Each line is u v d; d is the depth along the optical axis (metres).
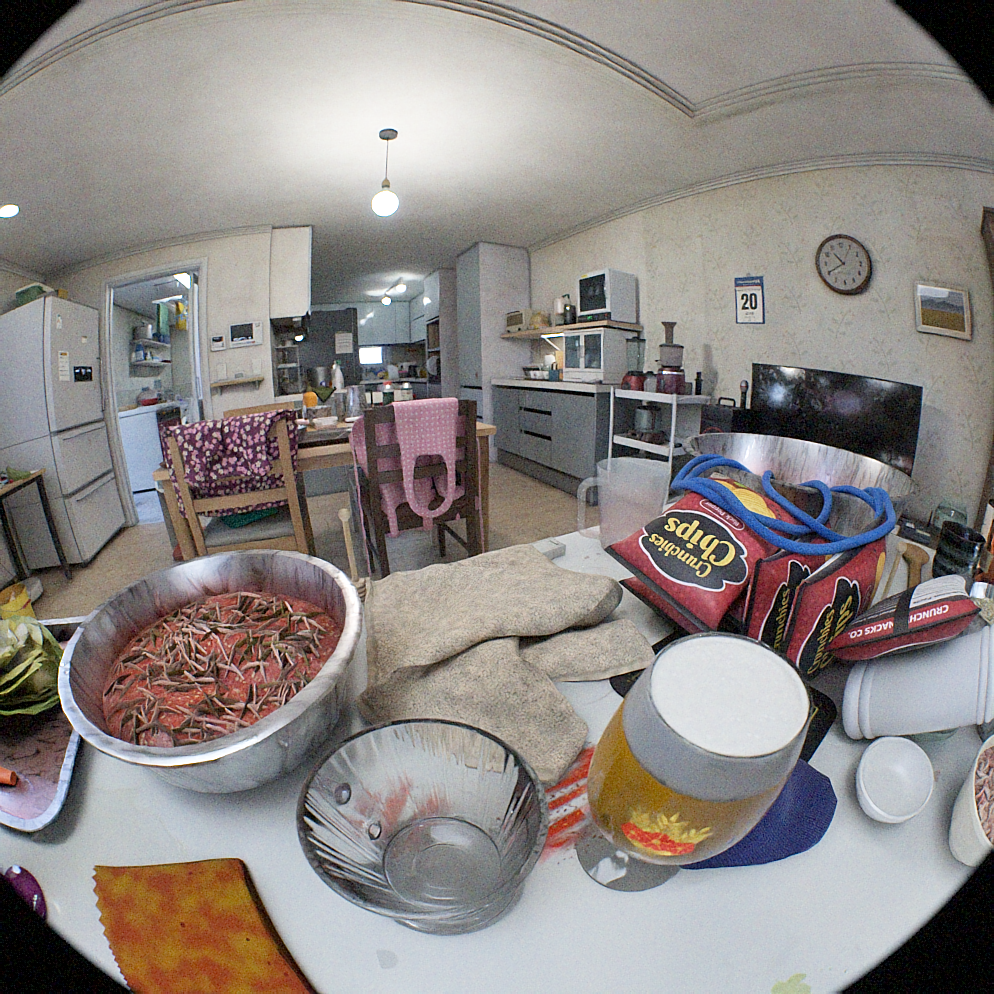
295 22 0.477
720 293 1.908
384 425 1.339
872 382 1.102
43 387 1.212
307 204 2.062
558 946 0.079
